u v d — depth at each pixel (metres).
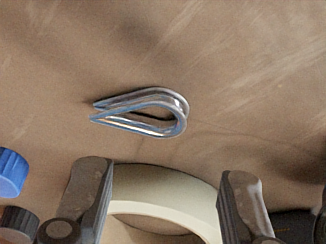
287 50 0.162
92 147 0.240
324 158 0.208
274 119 0.193
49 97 0.213
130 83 0.194
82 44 0.181
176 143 0.222
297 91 0.177
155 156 0.234
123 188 0.234
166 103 0.186
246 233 0.118
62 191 0.289
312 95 0.177
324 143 0.199
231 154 0.220
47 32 0.179
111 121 0.204
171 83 0.189
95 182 0.132
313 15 0.147
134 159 0.241
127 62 0.184
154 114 0.207
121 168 0.244
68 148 0.246
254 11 0.151
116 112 0.197
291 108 0.186
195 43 0.169
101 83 0.197
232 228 0.122
